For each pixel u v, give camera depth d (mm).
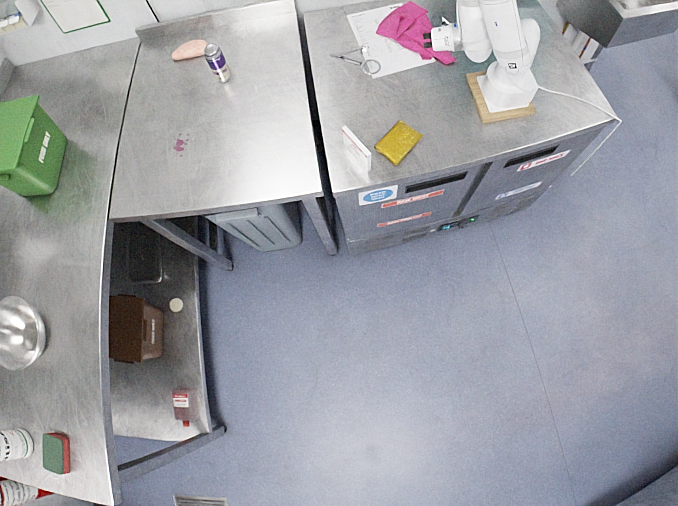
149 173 927
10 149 757
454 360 1268
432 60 1180
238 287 1508
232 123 1027
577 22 1505
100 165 953
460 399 1154
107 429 505
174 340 1181
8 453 345
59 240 795
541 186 1396
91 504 667
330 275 1545
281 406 1165
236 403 1164
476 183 1182
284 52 1194
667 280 1329
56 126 957
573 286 1409
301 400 1184
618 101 2048
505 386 1166
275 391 1207
